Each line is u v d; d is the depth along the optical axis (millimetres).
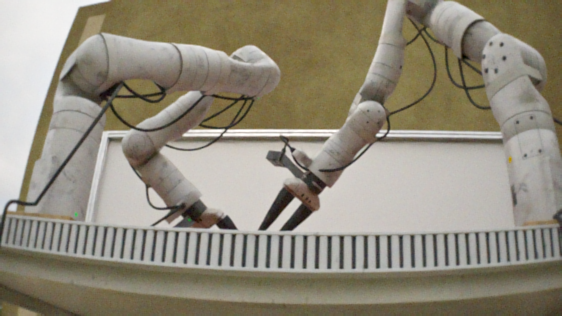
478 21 791
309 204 1030
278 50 2697
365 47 2625
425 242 474
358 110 988
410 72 2510
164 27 2924
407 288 490
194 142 2077
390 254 473
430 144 1983
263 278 509
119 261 486
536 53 658
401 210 1865
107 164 2064
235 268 475
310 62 2627
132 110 2661
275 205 983
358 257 471
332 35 2694
